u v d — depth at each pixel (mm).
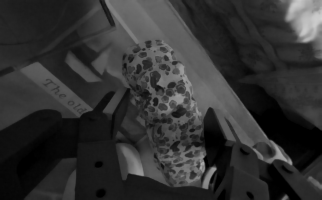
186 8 913
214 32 989
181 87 94
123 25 164
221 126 97
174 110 95
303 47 628
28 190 63
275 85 825
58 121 69
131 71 103
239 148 81
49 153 71
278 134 1024
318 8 567
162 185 56
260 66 867
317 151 846
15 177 55
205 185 175
